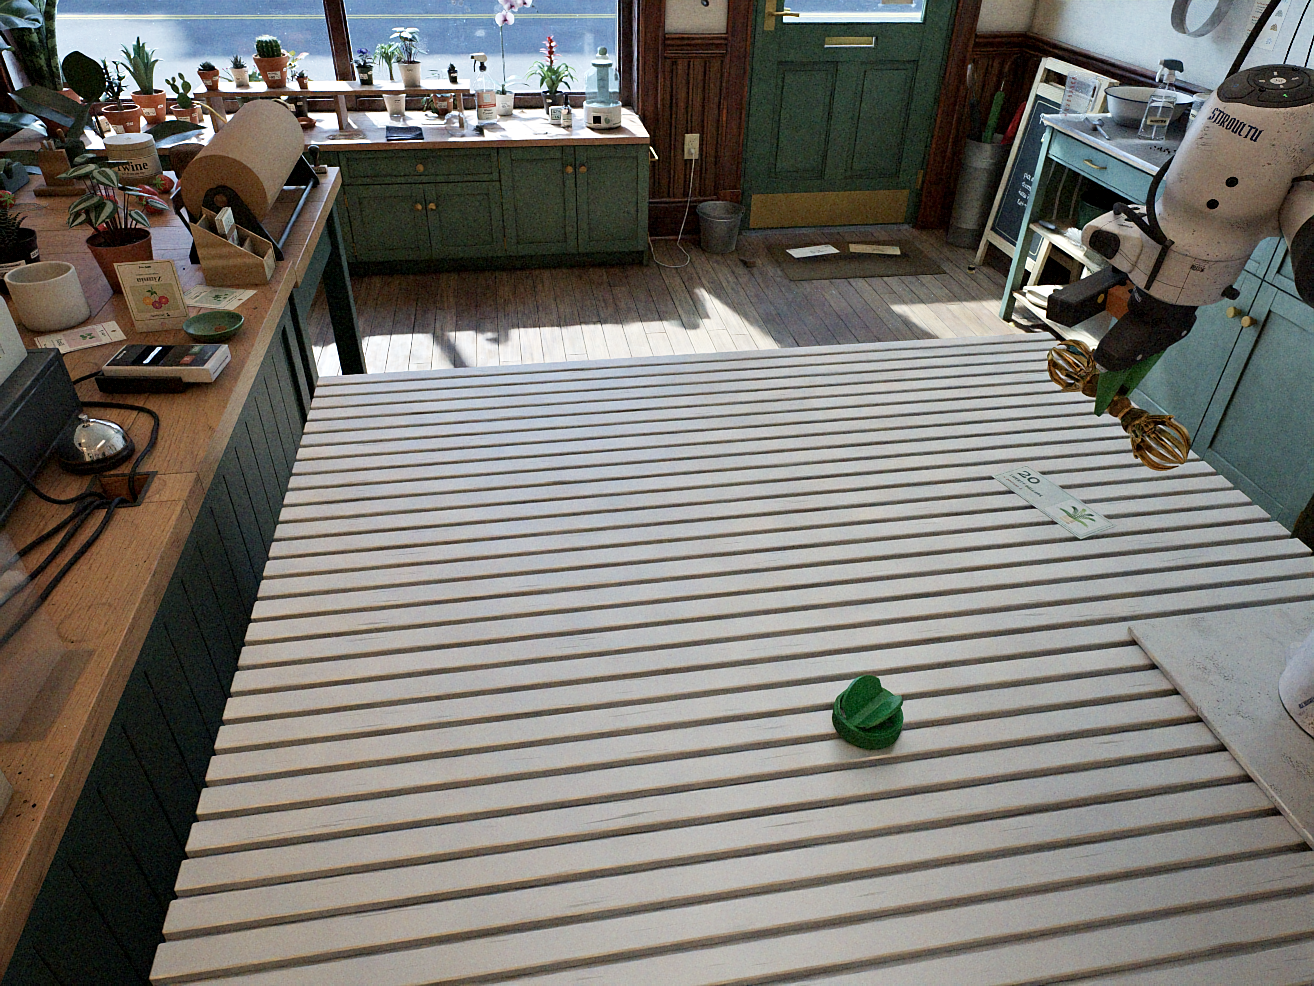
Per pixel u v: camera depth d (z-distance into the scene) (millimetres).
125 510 1050
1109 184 3031
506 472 1226
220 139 1715
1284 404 2422
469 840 765
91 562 973
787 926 712
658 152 4230
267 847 770
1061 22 3961
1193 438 2749
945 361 1517
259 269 1585
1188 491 1219
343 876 736
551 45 3933
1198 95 3023
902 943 700
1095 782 826
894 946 698
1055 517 1159
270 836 765
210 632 1209
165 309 1423
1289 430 2412
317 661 940
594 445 1281
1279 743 855
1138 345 817
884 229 4643
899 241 4469
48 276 1463
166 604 1046
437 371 1454
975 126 4141
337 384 1417
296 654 938
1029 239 3558
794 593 1031
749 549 1097
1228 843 777
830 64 4155
